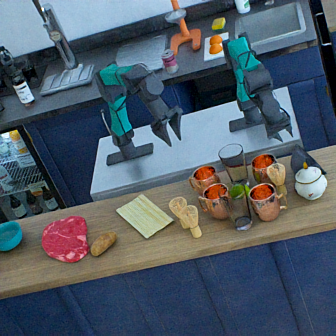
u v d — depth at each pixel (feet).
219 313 8.810
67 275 8.110
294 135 8.756
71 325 9.099
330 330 8.912
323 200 7.716
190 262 8.364
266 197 7.852
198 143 9.309
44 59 14.331
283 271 8.345
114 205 8.903
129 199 8.901
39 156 13.370
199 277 8.498
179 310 8.844
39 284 8.186
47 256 8.514
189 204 8.423
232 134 9.218
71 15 13.812
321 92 12.207
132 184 9.095
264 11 12.994
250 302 8.699
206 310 8.820
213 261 8.336
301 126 12.647
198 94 13.992
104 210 8.887
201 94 13.985
